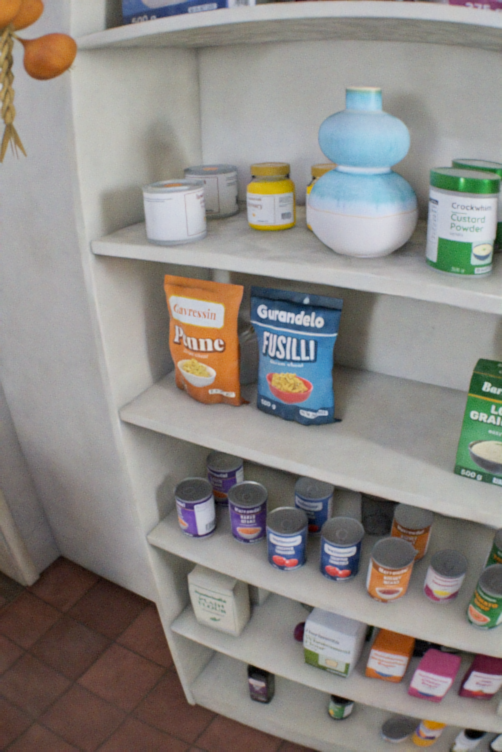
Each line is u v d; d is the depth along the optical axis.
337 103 0.857
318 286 1.042
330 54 0.817
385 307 0.998
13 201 1.319
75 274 1.329
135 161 0.862
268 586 1.018
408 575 0.929
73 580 2.019
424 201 0.874
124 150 0.833
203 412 0.960
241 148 0.978
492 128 0.761
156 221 0.761
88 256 0.831
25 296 1.464
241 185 1.015
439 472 0.798
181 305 0.909
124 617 1.870
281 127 0.923
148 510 1.122
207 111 0.970
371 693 1.100
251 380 1.038
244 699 1.437
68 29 0.649
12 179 1.286
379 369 1.063
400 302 0.980
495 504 0.728
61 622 1.830
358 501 1.208
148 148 0.881
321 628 1.092
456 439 0.866
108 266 0.873
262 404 0.938
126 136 0.827
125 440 1.010
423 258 0.695
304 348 0.841
